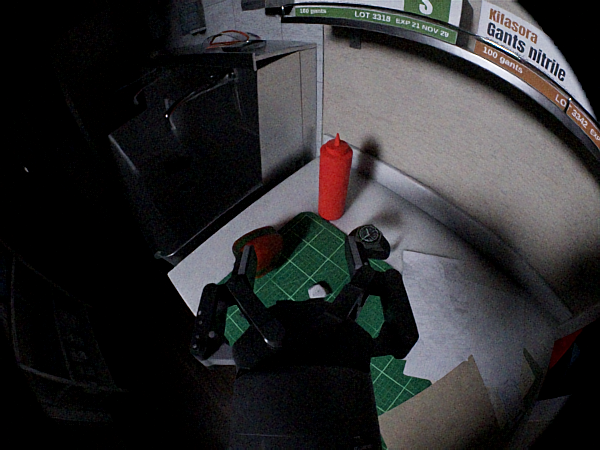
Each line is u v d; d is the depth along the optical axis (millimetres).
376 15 177
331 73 427
